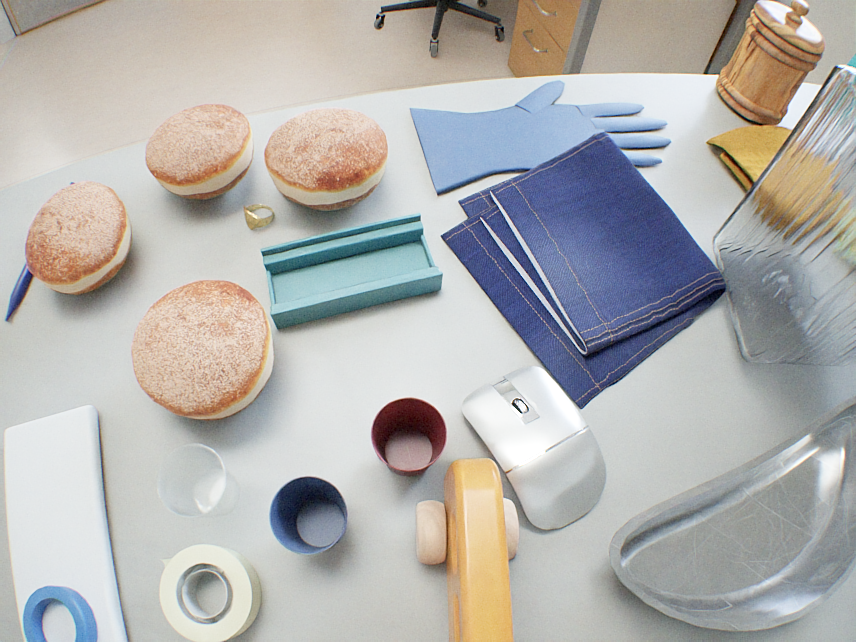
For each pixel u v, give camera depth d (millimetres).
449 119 424
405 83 1807
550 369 324
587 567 274
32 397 302
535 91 449
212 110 351
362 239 348
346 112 352
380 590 266
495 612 187
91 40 2009
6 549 254
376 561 273
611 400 321
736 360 337
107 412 301
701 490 256
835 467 299
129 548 265
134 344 273
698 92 481
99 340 324
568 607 264
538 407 293
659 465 302
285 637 251
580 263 355
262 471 292
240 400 269
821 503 288
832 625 251
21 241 360
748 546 276
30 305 334
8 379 306
